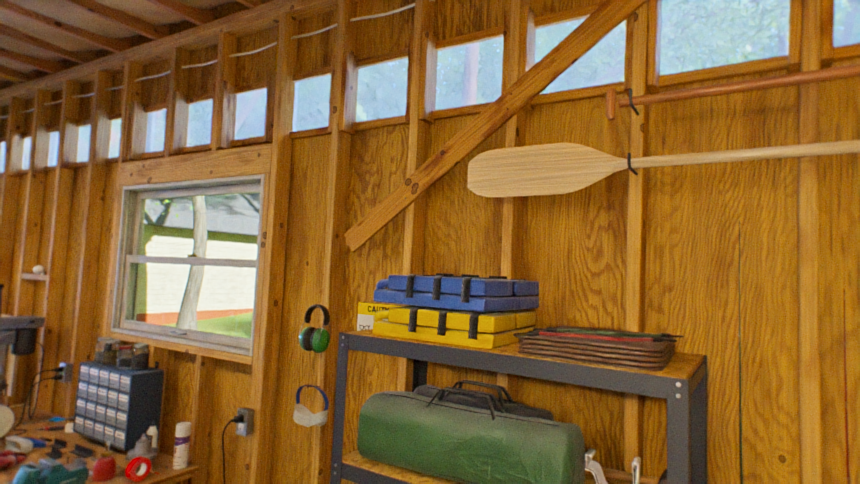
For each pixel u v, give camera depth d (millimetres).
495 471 1280
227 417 2555
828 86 1392
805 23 1354
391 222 2118
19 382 3662
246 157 2494
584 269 1688
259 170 2437
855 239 1338
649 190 1602
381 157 2171
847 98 1369
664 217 1574
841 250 1351
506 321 1384
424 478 1387
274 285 2373
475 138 1816
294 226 2414
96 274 3298
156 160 2896
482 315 1343
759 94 1471
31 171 3708
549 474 1215
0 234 3899
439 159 1889
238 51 2729
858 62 1364
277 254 2387
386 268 2113
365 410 1487
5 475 2338
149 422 2636
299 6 2374
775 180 1435
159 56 3034
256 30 2631
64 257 3515
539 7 1844
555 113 1781
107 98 3352
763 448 1405
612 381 1110
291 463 2307
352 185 2244
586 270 1685
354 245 2072
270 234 2364
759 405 1416
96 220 3297
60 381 3167
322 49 2403
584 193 1707
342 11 2229
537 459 1233
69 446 2705
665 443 1528
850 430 1317
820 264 1370
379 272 2131
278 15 2462
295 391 2329
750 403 1427
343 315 2215
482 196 1905
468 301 1332
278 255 2392
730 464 1441
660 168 1591
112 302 3020
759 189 1453
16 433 2881
